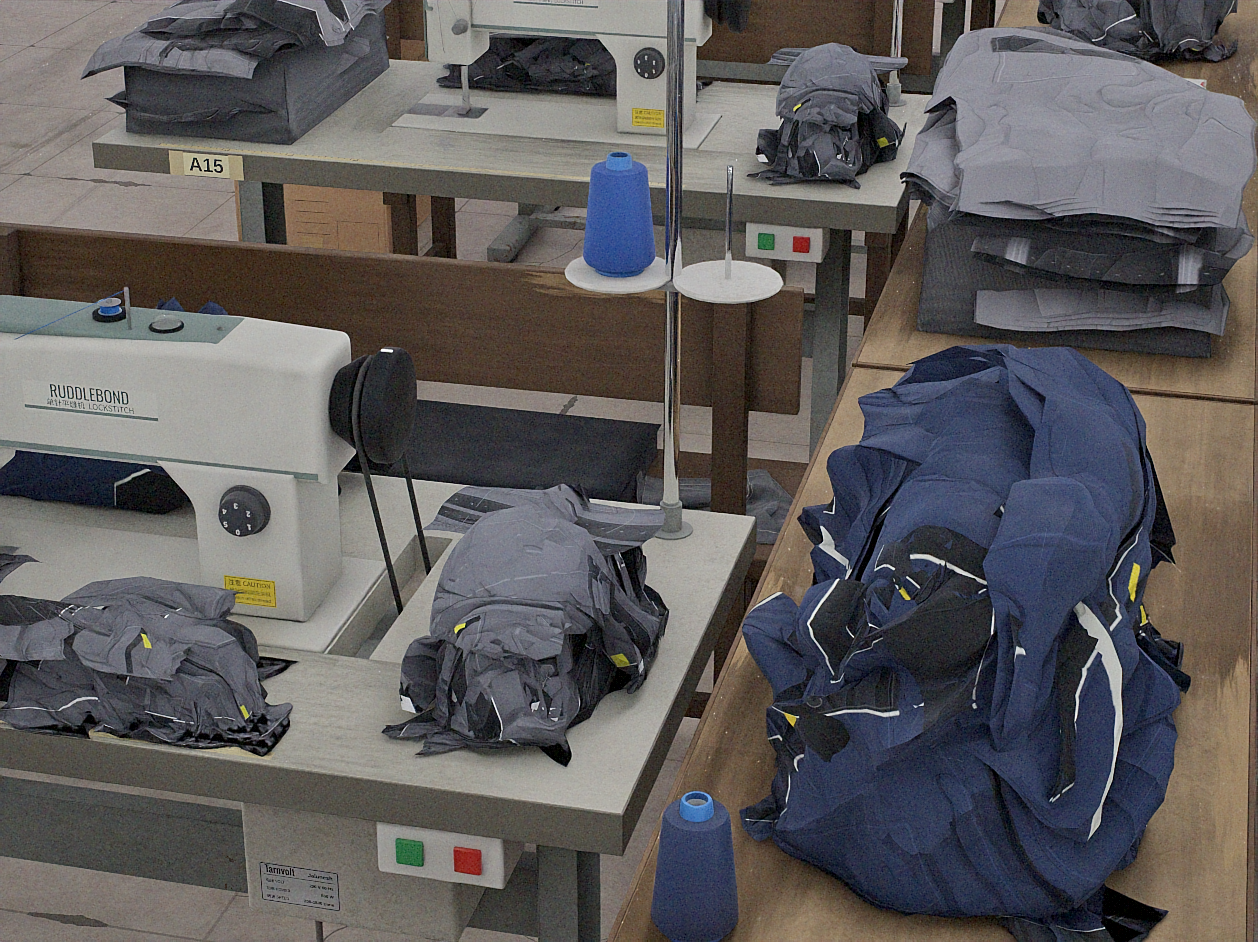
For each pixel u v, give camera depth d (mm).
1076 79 3005
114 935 2955
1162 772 1705
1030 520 1683
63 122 6161
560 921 2254
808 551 2275
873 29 4180
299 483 2086
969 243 2744
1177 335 2722
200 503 2107
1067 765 1681
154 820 2363
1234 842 1826
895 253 4607
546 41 3713
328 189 5146
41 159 5871
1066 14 3897
